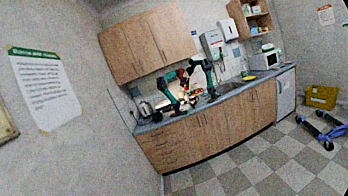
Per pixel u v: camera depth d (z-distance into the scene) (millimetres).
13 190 132
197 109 1112
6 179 129
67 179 319
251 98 1150
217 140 1255
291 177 656
